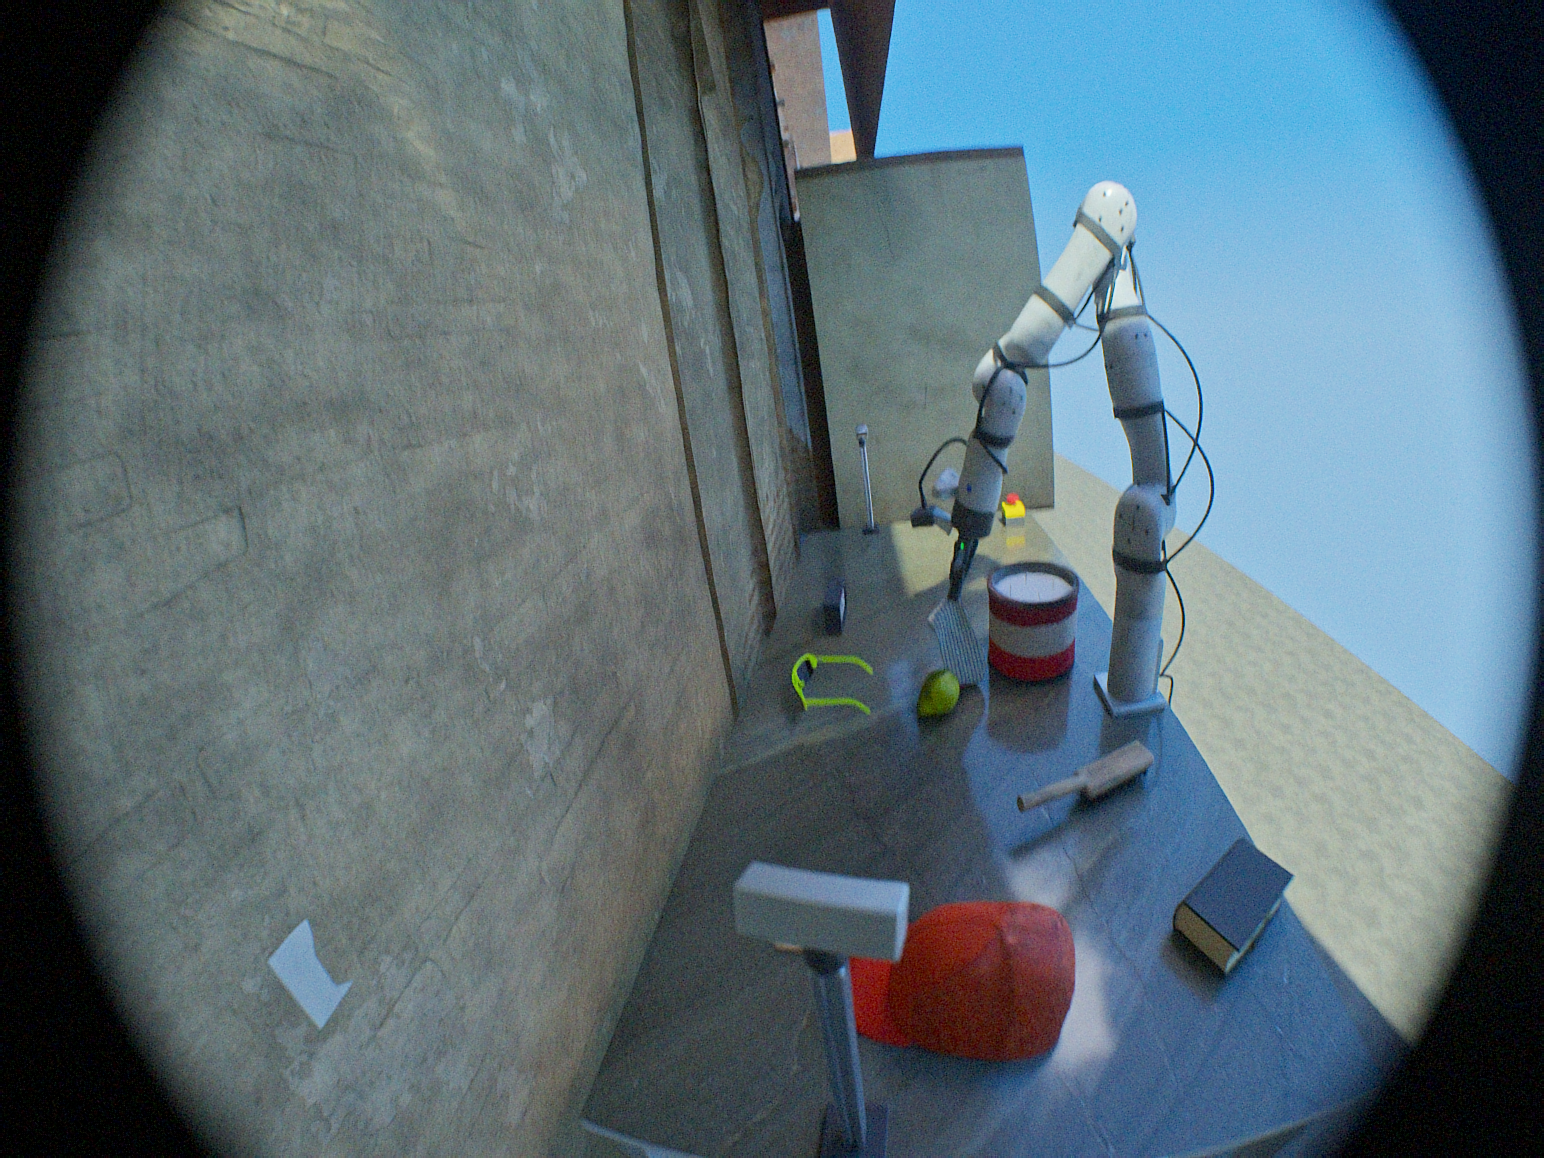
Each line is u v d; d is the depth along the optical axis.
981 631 1.151
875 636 1.231
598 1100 0.403
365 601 0.434
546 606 0.775
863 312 3.886
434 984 0.419
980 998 0.390
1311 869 0.937
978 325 3.780
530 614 0.734
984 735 0.847
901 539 1.769
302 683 0.346
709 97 2.186
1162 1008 0.366
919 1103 0.370
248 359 0.301
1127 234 0.621
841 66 5.282
